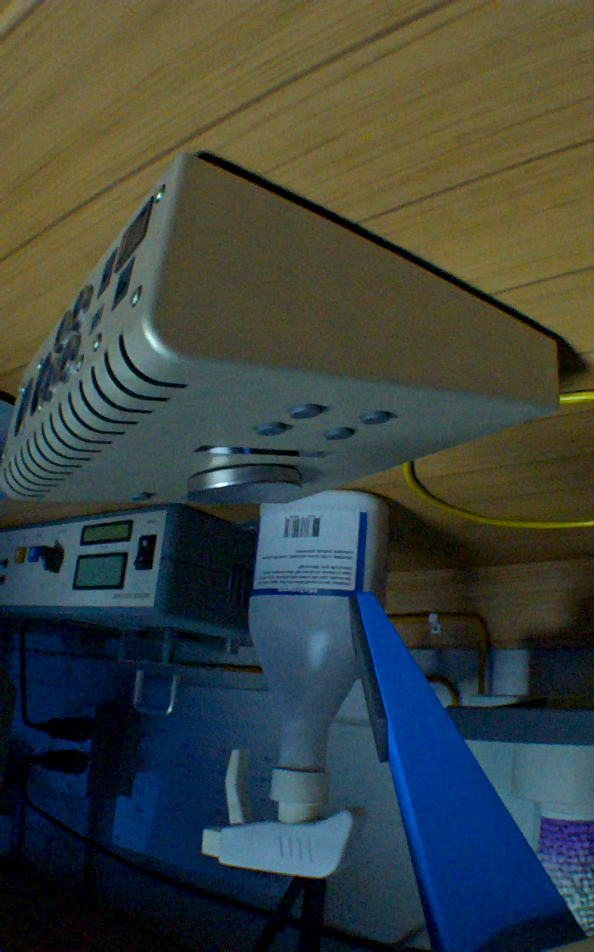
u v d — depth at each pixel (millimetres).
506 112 148
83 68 145
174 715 775
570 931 88
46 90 152
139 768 783
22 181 184
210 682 761
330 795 625
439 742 119
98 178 182
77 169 179
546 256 197
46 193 189
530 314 227
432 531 500
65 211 196
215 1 127
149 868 728
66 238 209
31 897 736
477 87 143
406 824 121
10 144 170
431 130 157
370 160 169
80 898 763
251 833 381
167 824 730
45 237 209
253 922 625
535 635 542
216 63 143
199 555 492
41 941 600
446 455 356
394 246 201
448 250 200
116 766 812
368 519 414
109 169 178
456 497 420
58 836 839
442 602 604
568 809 332
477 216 184
